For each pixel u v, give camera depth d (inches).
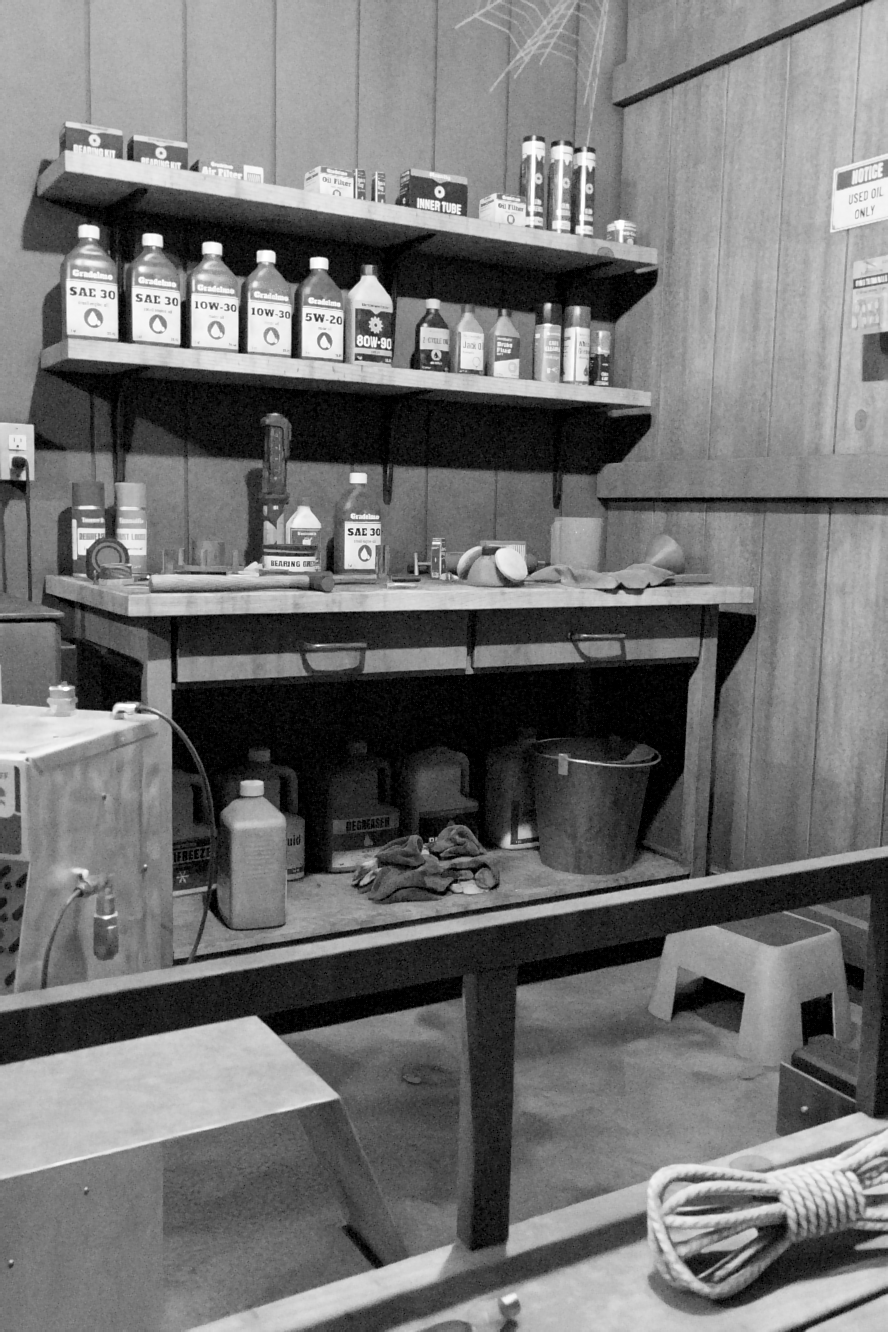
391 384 105.12
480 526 122.19
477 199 117.48
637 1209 39.17
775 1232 36.25
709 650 109.82
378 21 110.21
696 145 115.61
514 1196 74.68
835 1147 43.35
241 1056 38.04
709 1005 104.86
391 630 93.19
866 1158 37.02
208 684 86.93
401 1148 80.02
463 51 114.81
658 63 117.45
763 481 108.11
